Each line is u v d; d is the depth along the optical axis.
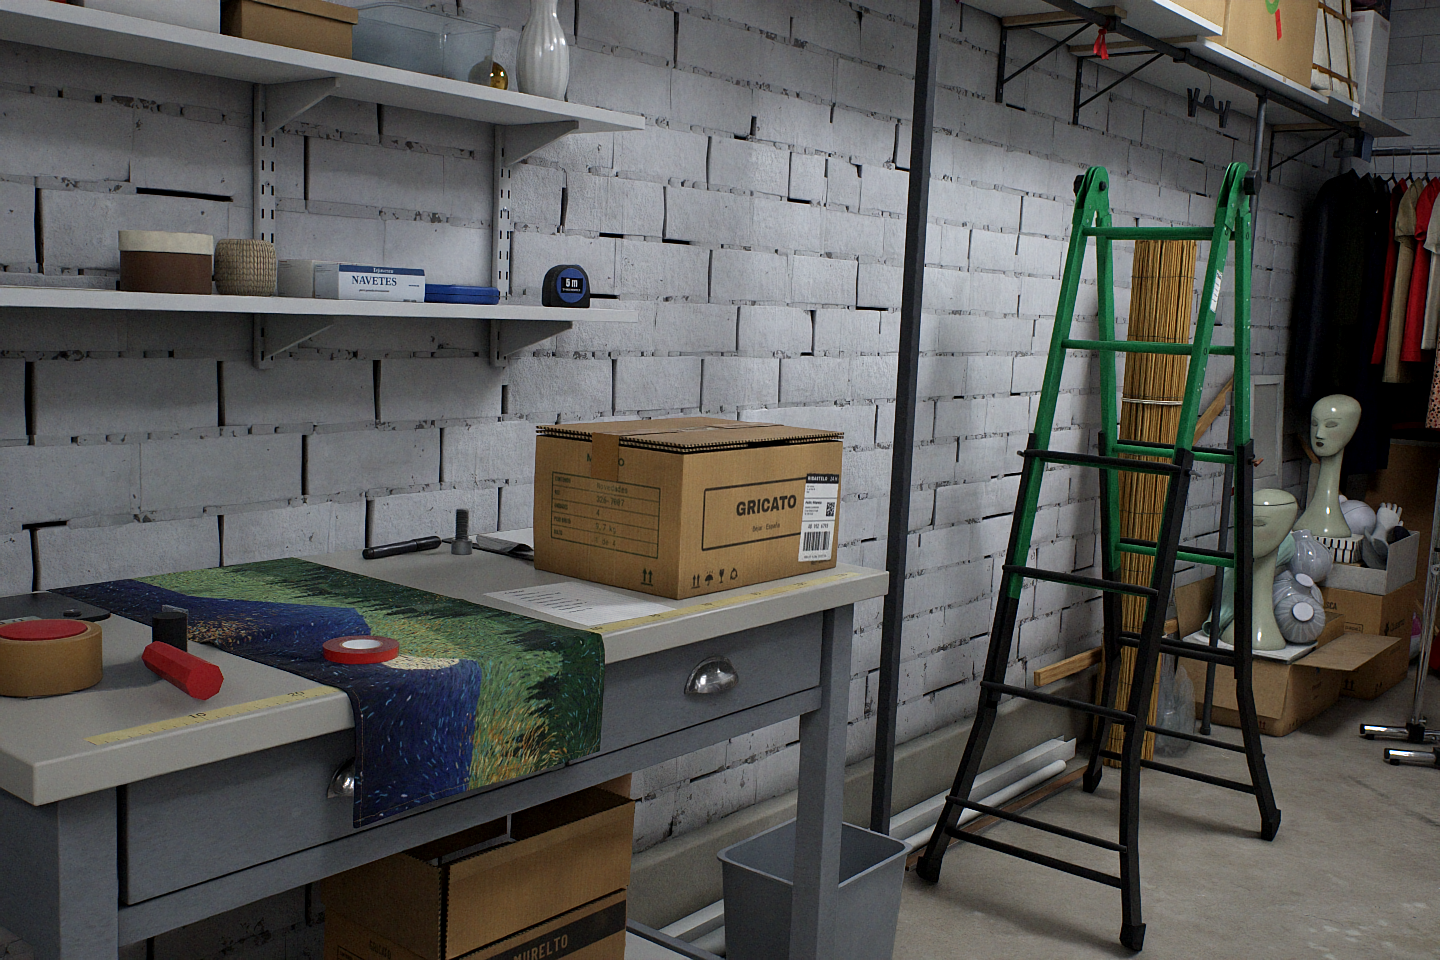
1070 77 3.720
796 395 2.917
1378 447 5.421
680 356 2.614
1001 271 3.551
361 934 1.875
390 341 2.092
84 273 1.722
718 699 1.821
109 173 1.733
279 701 1.264
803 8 2.785
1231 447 4.193
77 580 1.760
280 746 1.302
